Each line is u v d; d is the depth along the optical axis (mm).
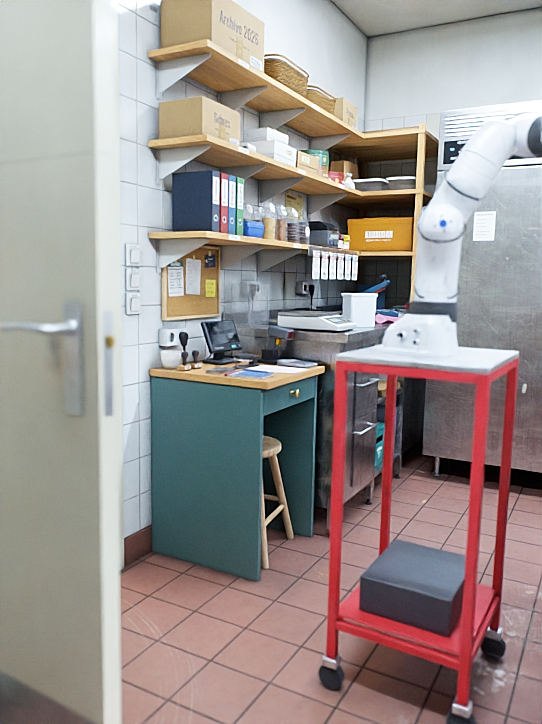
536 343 3190
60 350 1093
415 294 1652
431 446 3512
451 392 3426
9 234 1135
